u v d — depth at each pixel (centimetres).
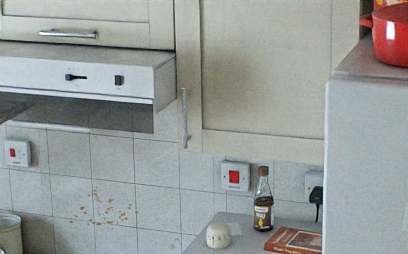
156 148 325.2
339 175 233.4
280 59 272.0
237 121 281.6
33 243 352.5
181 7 276.1
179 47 279.8
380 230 234.1
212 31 276.1
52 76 278.0
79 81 275.6
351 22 261.7
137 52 281.9
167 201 329.7
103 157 332.7
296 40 269.0
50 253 351.3
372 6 275.3
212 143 285.2
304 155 277.1
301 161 277.9
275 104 276.3
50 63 277.0
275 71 273.5
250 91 277.6
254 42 273.0
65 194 342.0
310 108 273.3
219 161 319.2
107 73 272.1
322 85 270.3
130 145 328.1
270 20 269.7
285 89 274.1
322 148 274.8
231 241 296.9
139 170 329.7
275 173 314.1
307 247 287.0
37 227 349.9
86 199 339.8
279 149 279.0
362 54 247.3
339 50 265.0
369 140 228.5
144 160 328.0
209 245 293.3
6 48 289.7
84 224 343.0
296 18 267.1
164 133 322.7
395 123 225.3
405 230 232.0
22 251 344.9
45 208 346.4
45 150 339.4
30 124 282.8
